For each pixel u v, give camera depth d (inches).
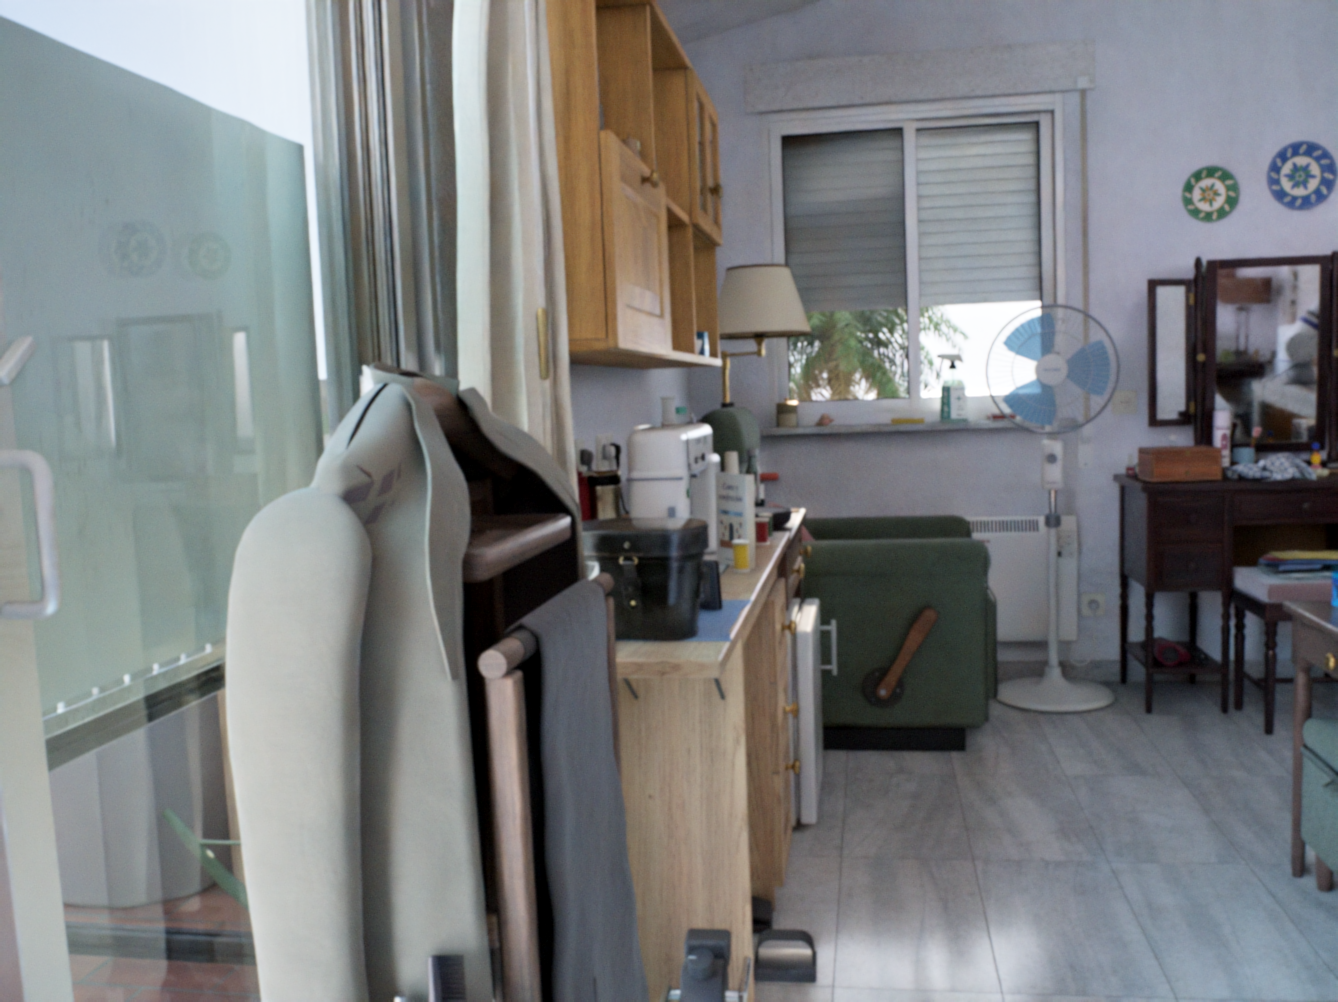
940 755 133.49
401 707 36.42
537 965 38.75
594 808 45.07
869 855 105.63
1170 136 154.65
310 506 35.33
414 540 36.62
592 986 42.41
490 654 36.74
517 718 37.47
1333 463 150.39
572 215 74.53
